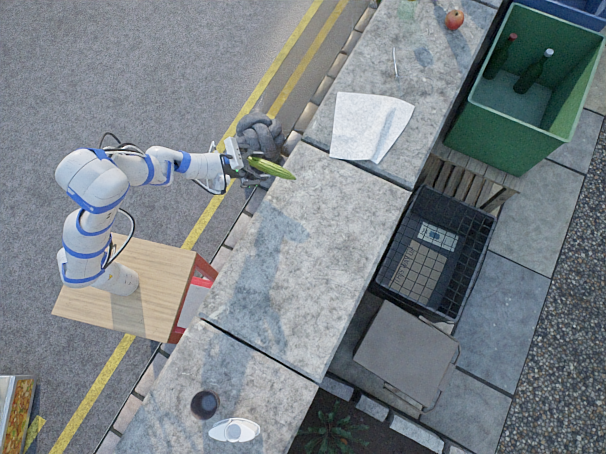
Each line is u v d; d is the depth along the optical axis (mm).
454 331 2061
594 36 1607
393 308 1707
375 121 1360
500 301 2102
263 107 2507
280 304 1172
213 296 1183
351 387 1882
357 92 1409
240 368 1116
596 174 2338
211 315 1165
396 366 1631
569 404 1942
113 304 1291
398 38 1483
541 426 1912
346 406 1870
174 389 1100
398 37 1485
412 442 1816
